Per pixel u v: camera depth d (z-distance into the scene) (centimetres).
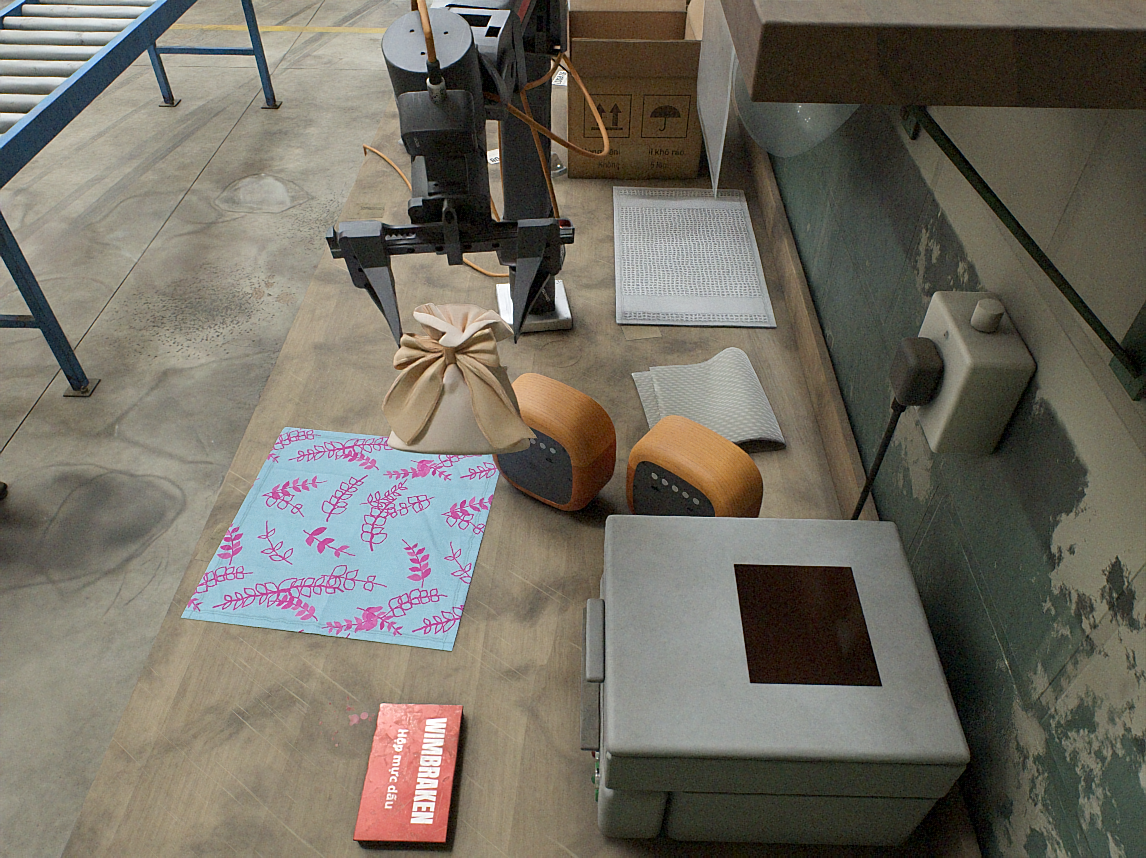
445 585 82.4
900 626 61.0
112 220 287.2
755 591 63.0
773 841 64.1
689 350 109.4
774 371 106.5
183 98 359.0
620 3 151.4
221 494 90.7
